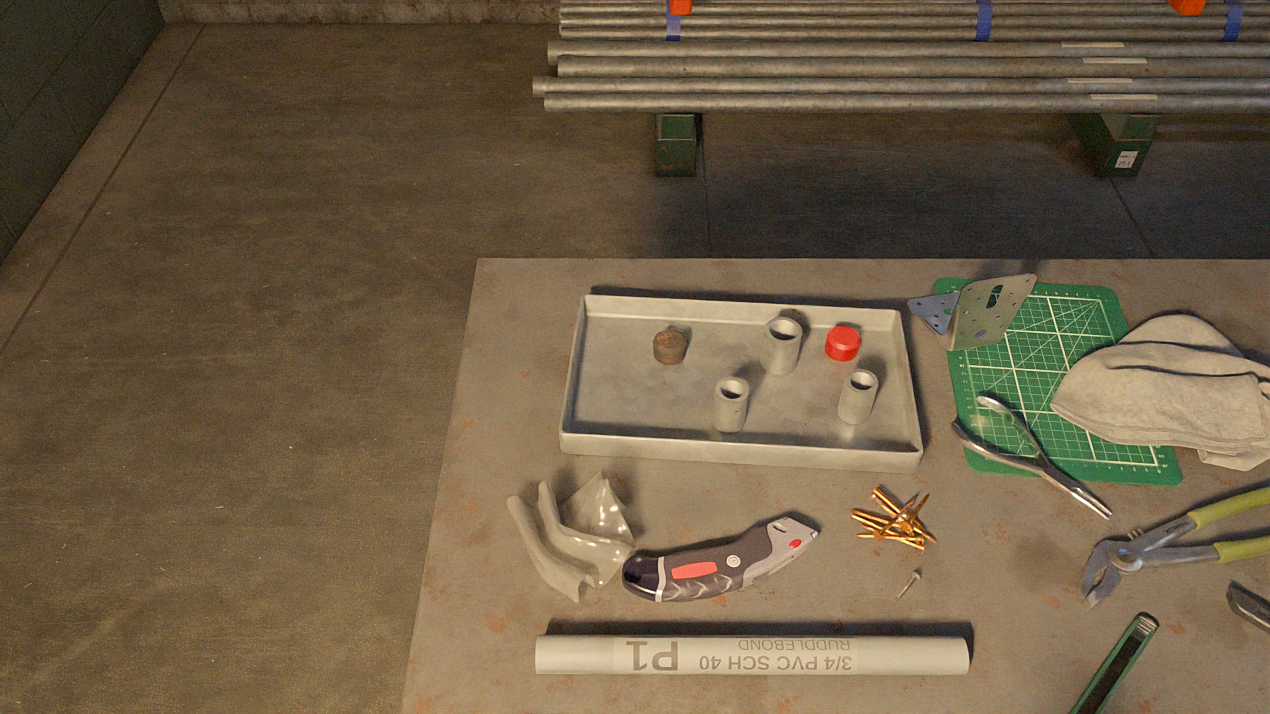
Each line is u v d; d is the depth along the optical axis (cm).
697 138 264.9
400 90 281.8
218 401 200.1
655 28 270.2
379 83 284.5
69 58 256.9
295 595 169.4
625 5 267.8
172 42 301.0
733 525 76.2
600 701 66.5
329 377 204.6
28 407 199.1
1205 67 258.0
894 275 96.3
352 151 260.9
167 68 290.4
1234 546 72.9
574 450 80.5
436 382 203.6
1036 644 69.3
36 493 184.3
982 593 72.1
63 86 254.2
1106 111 249.5
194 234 237.0
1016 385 86.0
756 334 90.3
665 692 66.9
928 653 66.1
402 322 216.0
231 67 290.8
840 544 75.0
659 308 90.9
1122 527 76.1
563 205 244.7
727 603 71.6
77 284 224.7
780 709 66.1
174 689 157.8
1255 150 260.6
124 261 230.2
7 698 156.8
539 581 72.9
